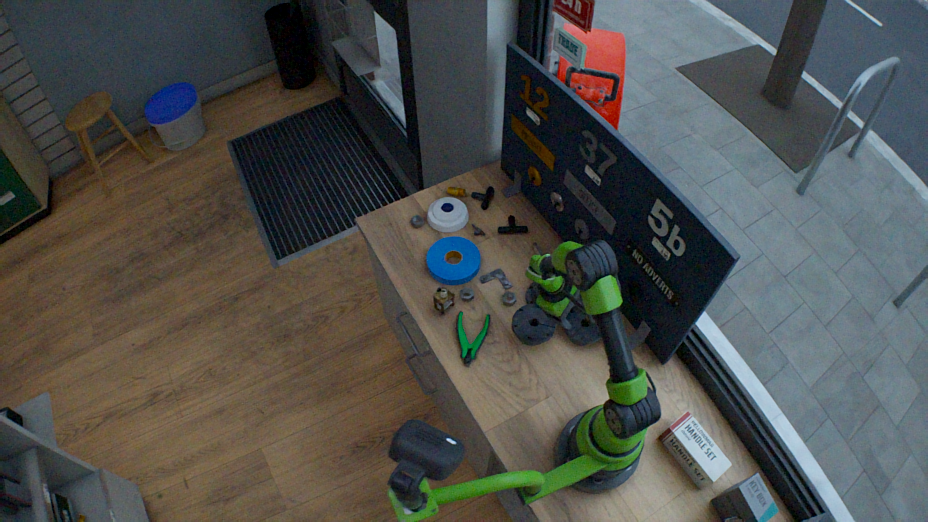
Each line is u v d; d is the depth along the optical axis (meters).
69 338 1.994
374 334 1.975
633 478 1.022
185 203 2.407
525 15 1.143
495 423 1.114
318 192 2.385
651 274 1.060
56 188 2.568
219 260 2.200
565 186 1.243
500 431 1.103
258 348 1.955
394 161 2.475
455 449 0.646
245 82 2.922
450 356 1.209
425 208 1.459
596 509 0.991
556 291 1.036
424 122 1.848
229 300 2.082
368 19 1.913
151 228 2.330
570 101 1.064
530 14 1.124
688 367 1.155
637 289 1.129
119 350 1.958
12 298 2.131
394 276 1.338
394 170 2.444
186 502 1.608
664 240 0.979
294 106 2.773
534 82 1.154
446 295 1.231
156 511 1.582
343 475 1.675
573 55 1.099
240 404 1.826
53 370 1.902
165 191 2.466
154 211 2.392
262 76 2.953
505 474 0.748
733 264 0.824
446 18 1.322
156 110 2.491
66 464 1.221
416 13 1.476
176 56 2.558
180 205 2.402
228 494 1.632
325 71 2.946
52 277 2.194
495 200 1.466
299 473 1.680
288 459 1.708
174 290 2.120
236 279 2.139
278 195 2.389
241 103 2.831
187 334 1.997
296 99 2.809
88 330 2.016
